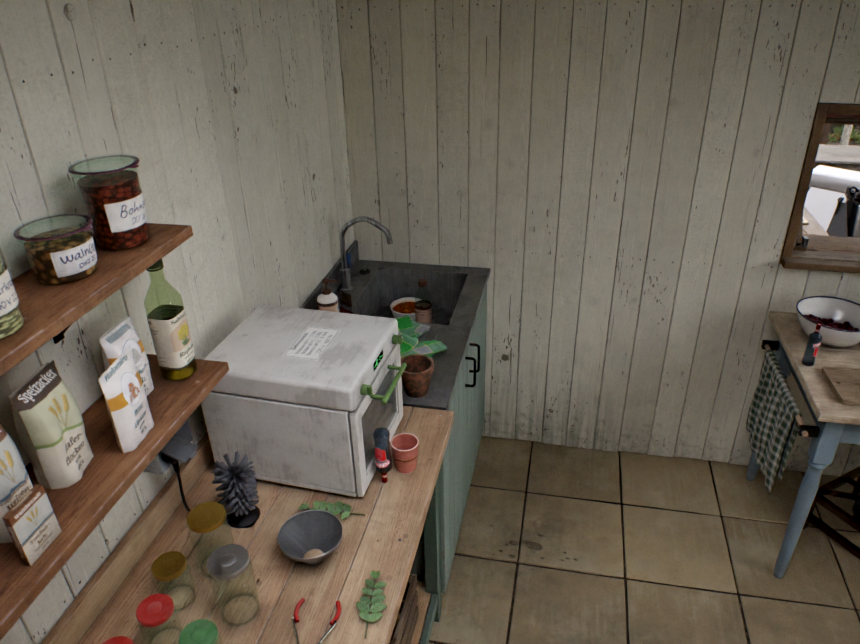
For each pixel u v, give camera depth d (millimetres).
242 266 1879
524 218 2645
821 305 2477
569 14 2259
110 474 1116
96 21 1222
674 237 2554
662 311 2711
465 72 2424
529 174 2556
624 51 2278
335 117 2504
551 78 2371
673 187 2464
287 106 2080
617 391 2938
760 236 2482
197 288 1655
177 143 1516
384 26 2405
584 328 2823
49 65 1121
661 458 3052
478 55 2386
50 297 1014
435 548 2148
